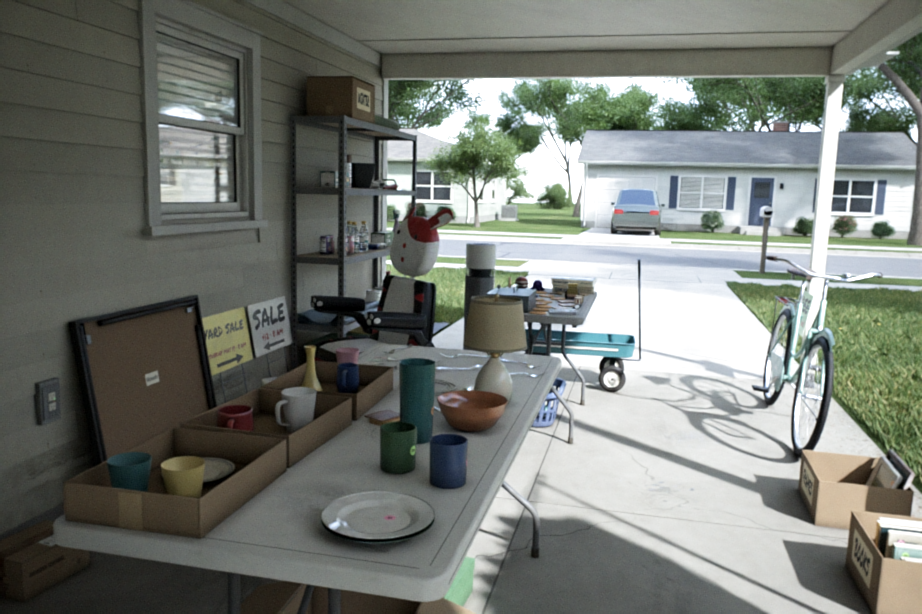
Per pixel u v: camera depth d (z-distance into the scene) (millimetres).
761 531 3196
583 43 5475
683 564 2889
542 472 3808
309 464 1748
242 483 1503
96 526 1403
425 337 4015
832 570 2874
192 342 3709
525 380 2594
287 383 2297
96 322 3090
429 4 4459
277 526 1423
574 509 3369
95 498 1401
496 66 5906
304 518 1461
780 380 4667
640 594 2662
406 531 1366
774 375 4869
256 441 1704
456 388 2463
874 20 4351
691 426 4647
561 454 4081
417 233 4067
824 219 5510
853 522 2849
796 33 4926
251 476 1539
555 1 4312
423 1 4392
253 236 4343
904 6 3835
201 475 1456
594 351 5419
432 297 4053
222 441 1723
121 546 1373
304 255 4807
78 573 2702
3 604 2491
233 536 1378
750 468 3945
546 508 3372
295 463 1749
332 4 4522
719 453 4166
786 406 5160
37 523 2774
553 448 4174
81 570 2723
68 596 2550
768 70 5462
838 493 3227
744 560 2935
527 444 4229
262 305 4454
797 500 3539
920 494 3653
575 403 5092
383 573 1262
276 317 4599
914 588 2492
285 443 1687
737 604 2613
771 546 3060
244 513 1476
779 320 5261
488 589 2668
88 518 1411
